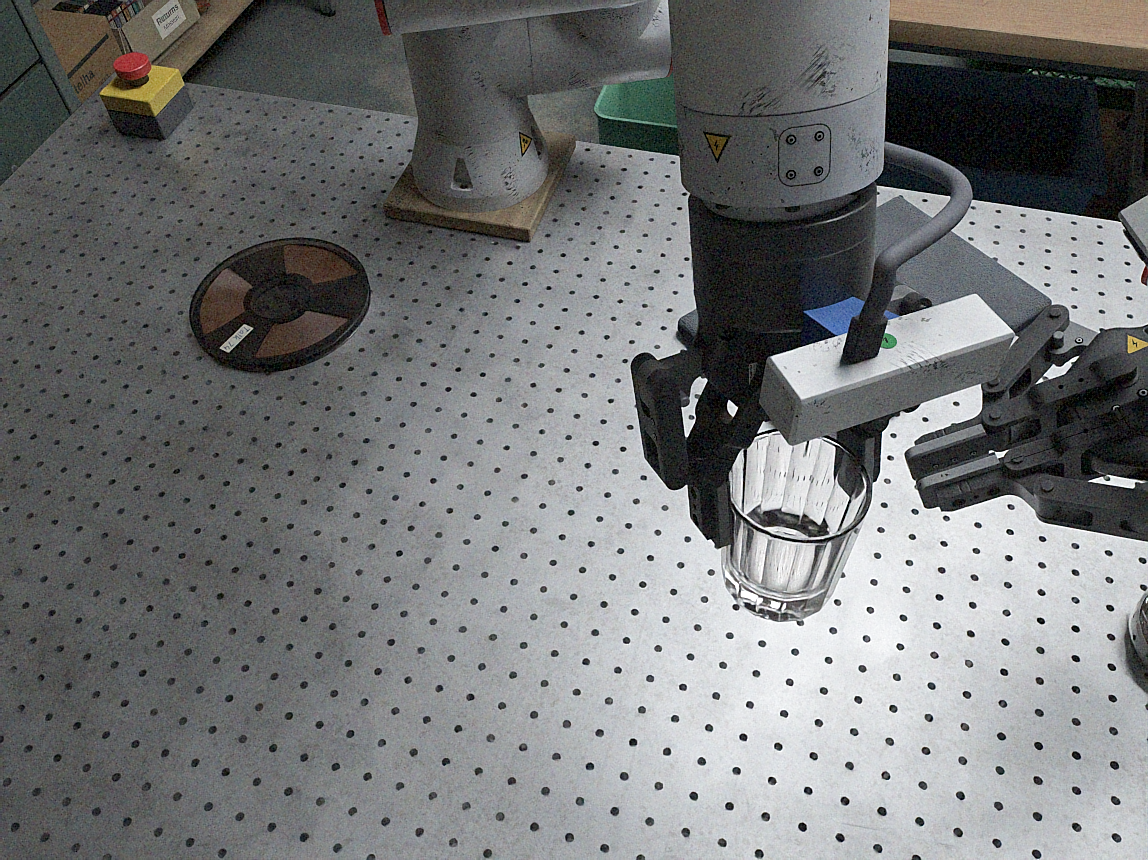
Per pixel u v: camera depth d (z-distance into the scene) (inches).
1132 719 27.94
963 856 25.91
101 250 42.02
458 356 37.46
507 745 28.22
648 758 27.83
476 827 26.87
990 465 18.00
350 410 36.05
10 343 38.86
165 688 29.72
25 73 73.79
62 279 41.00
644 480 34.02
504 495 33.49
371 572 31.87
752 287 15.33
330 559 32.23
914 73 76.79
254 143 46.20
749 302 15.50
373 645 30.30
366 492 33.95
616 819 26.85
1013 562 31.14
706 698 28.83
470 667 29.73
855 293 15.59
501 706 29.26
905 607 30.34
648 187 43.07
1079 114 74.70
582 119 99.04
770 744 27.93
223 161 45.45
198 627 30.92
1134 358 17.65
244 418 36.03
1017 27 49.58
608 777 27.55
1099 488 16.95
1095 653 29.18
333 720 28.89
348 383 36.86
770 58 13.29
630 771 27.63
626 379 36.42
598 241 41.08
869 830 26.41
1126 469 17.38
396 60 106.92
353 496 33.72
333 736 28.59
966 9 50.78
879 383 13.77
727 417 17.76
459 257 40.83
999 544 31.55
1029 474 17.78
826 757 27.64
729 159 14.31
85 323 39.37
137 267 41.27
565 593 31.12
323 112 47.49
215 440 35.46
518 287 39.61
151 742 28.71
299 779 27.87
